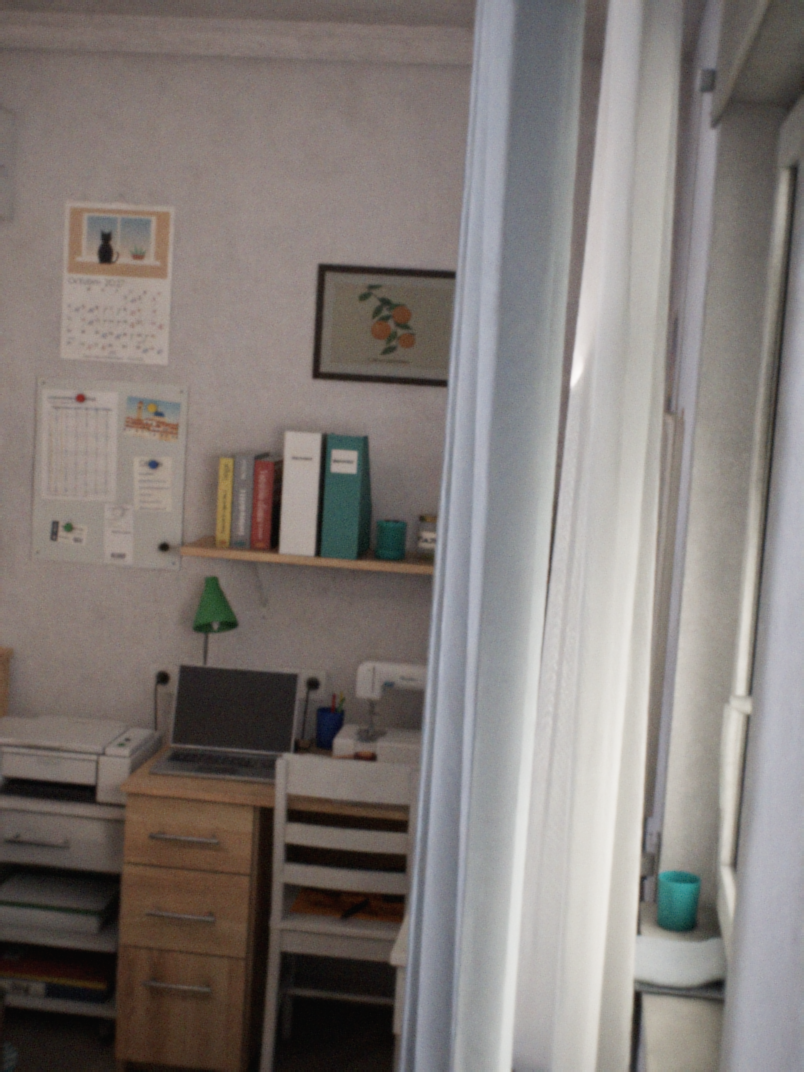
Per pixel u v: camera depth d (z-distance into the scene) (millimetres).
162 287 4294
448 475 1354
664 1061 1963
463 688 1325
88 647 4435
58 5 4028
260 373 4290
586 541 1735
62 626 4438
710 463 2455
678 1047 2005
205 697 4161
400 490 4273
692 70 3921
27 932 4113
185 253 4282
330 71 4180
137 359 4324
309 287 4248
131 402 4333
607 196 1700
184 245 4280
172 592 4386
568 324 4169
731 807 1876
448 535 1326
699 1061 1969
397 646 4320
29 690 4471
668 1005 2134
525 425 1278
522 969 2065
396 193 4191
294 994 4019
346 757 3835
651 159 1709
